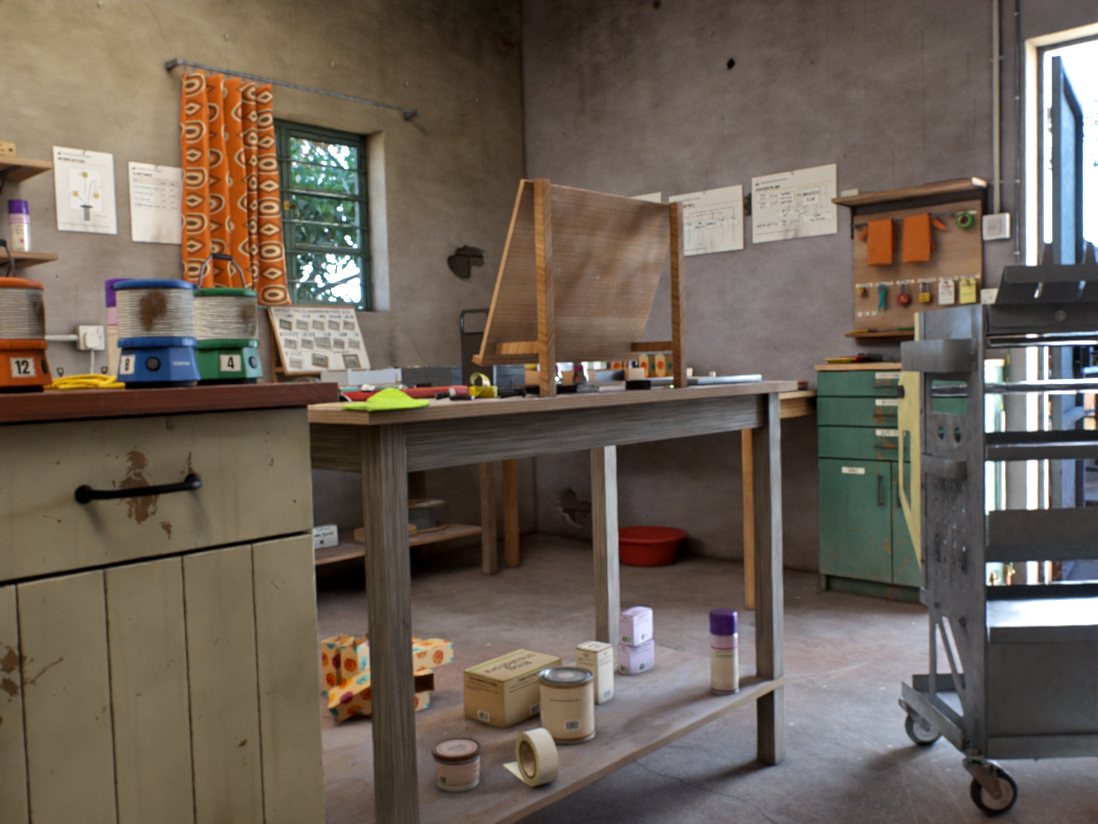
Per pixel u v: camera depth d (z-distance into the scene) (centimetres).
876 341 393.2
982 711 194.2
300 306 419.6
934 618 217.9
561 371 218.9
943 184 356.5
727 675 212.2
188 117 380.2
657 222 188.7
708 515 456.8
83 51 356.3
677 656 240.9
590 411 174.9
